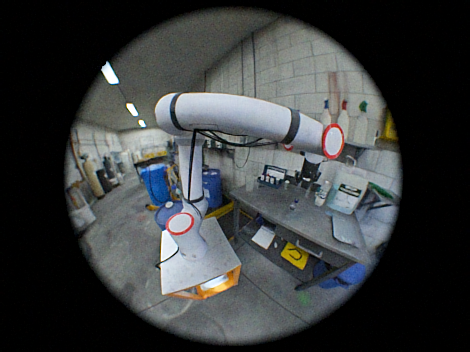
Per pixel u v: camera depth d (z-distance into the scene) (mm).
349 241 232
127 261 578
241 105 132
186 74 1350
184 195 378
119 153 3228
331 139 133
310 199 639
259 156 1187
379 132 227
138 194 2073
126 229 1002
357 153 403
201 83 1666
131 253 695
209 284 471
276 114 134
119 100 1271
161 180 1515
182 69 1163
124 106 1661
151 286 455
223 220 1526
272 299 460
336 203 463
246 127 155
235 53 831
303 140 153
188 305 399
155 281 518
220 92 1336
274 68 639
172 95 130
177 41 529
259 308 401
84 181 1043
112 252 569
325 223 397
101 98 797
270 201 663
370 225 335
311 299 352
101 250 494
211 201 1556
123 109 1791
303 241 400
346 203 404
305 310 283
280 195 729
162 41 447
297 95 624
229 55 909
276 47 493
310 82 488
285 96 709
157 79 1220
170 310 313
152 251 835
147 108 2473
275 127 145
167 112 135
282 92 711
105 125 2143
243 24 398
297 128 137
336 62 249
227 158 1696
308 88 526
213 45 728
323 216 450
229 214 1665
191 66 1137
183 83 1668
